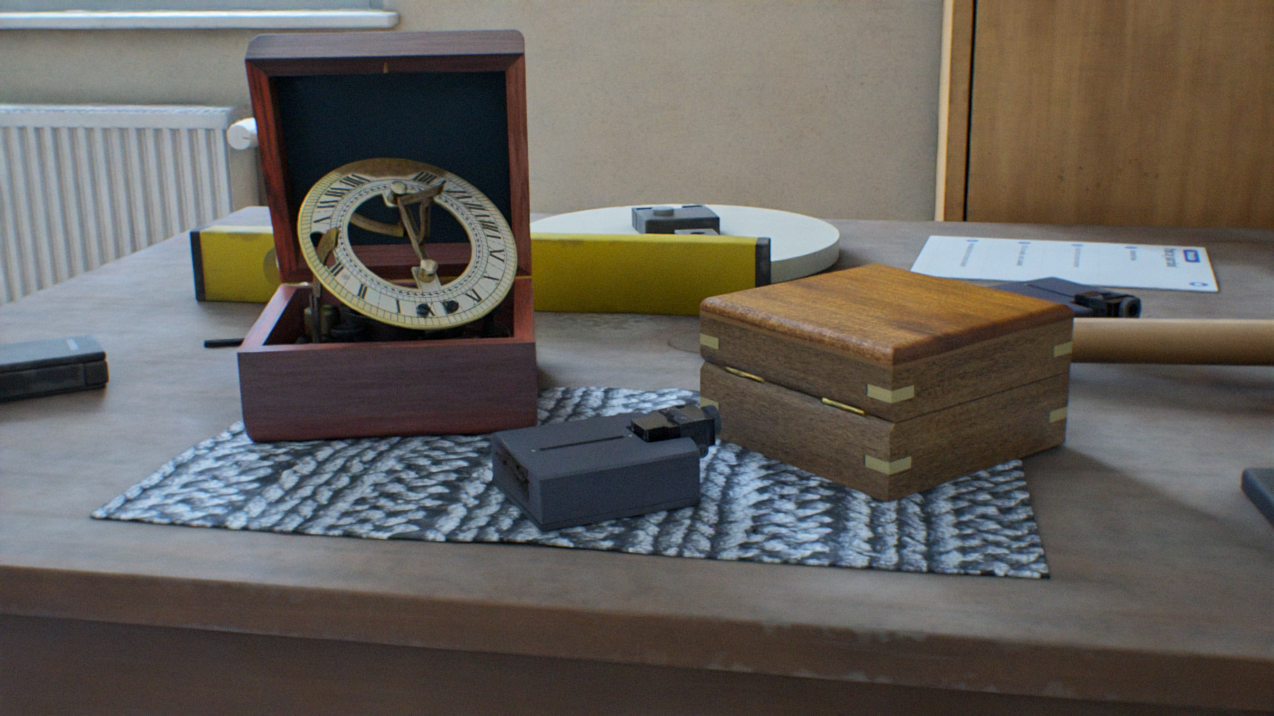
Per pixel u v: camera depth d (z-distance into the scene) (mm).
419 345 729
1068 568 585
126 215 2703
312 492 673
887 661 539
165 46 2745
